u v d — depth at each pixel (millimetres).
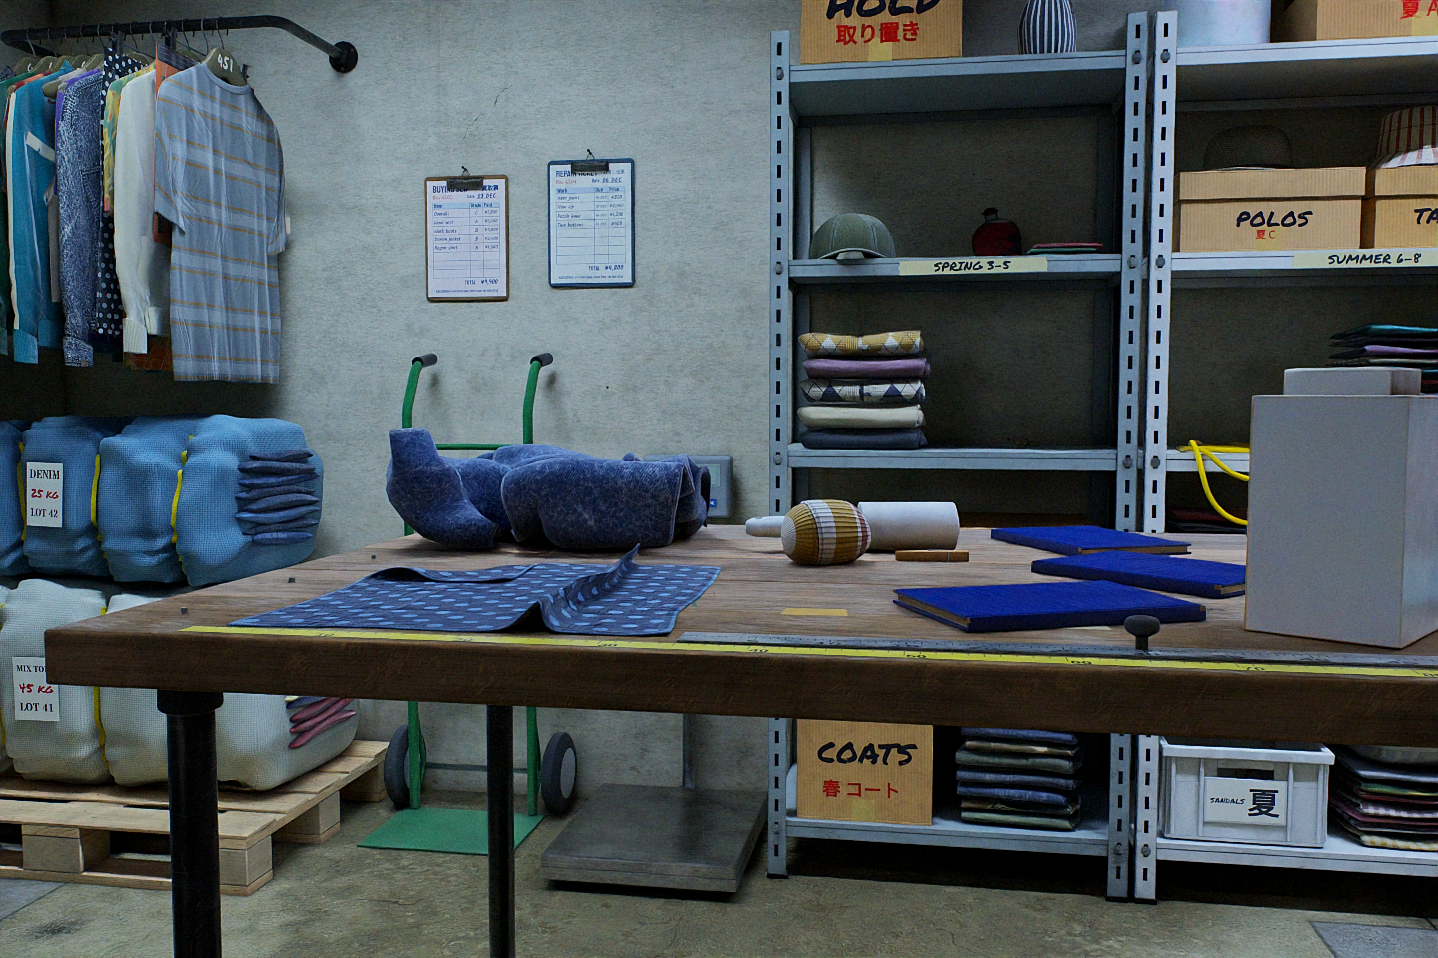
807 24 2582
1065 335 2950
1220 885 2662
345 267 3257
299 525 3052
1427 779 2500
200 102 2833
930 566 1200
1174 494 2931
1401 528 797
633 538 1287
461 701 821
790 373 3071
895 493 3045
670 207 3095
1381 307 2825
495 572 1140
